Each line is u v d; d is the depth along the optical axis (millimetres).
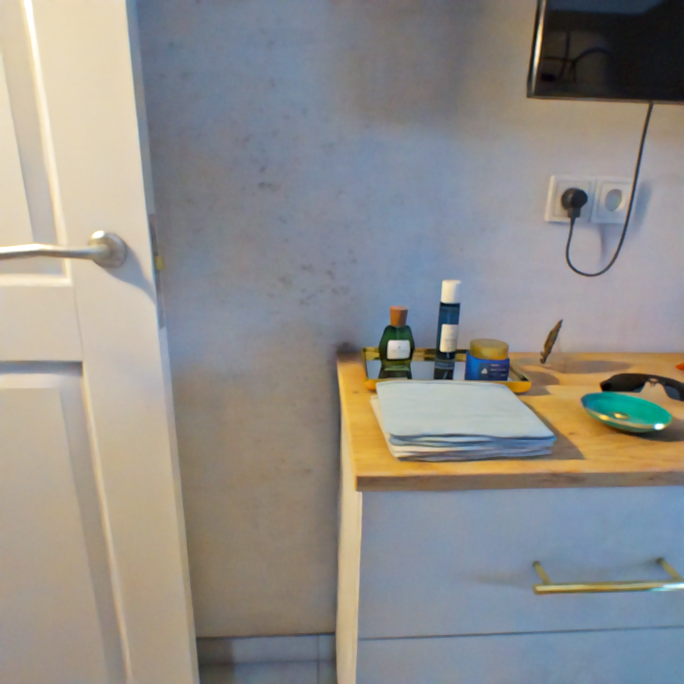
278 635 1110
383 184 826
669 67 615
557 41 598
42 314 663
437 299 894
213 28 739
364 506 511
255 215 827
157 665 867
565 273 895
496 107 800
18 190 614
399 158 814
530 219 860
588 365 849
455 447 509
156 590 817
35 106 593
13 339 671
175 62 750
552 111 808
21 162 605
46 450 727
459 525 527
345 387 718
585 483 506
